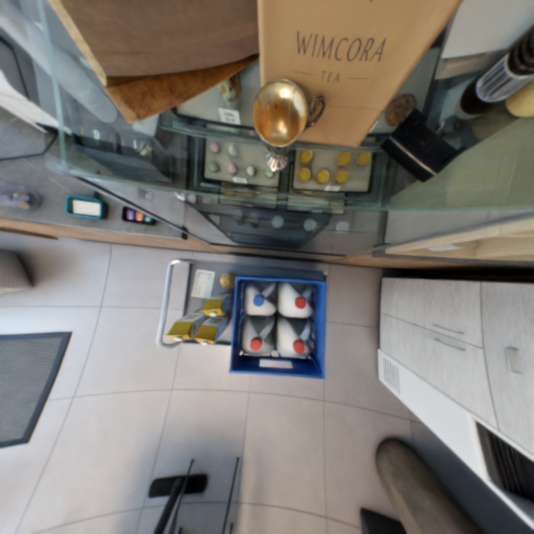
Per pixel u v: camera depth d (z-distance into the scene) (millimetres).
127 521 1548
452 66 331
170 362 1588
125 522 1548
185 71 329
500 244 660
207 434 1567
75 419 1571
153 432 1567
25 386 1574
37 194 723
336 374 1593
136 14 309
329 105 280
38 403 1569
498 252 660
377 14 212
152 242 1224
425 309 1145
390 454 1485
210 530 1547
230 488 1556
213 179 729
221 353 1593
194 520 1549
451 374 1026
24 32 618
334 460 1568
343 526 1555
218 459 1561
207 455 1562
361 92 264
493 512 1572
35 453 1564
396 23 216
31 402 1569
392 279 1411
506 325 855
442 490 1333
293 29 223
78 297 1607
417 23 217
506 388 866
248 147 750
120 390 1578
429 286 1131
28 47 592
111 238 1255
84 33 292
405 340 1271
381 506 1562
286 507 1554
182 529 1547
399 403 1590
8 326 1597
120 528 1547
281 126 293
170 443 1564
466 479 1577
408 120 315
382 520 1535
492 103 316
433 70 559
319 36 224
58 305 1604
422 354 1160
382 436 1579
